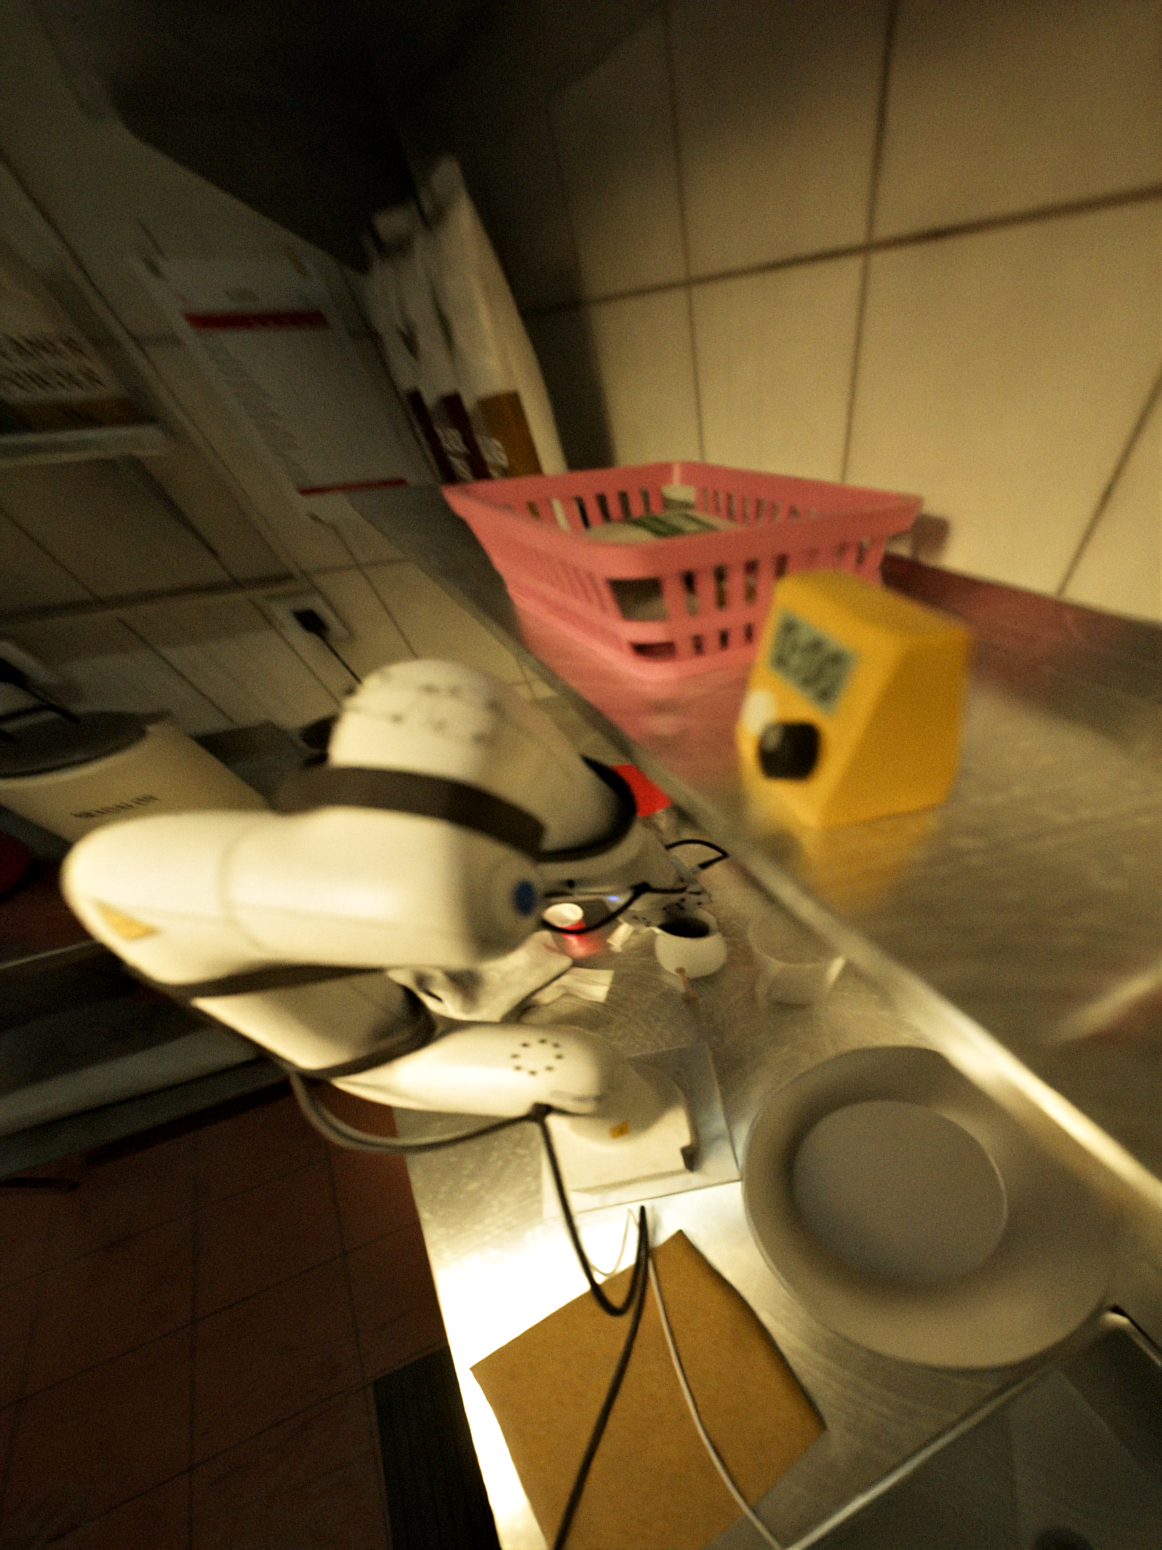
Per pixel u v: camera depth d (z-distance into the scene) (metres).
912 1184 0.518
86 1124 1.215
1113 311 0.207
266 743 1.110
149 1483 0.946
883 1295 0.439
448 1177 0.540
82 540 0.797
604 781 0.330
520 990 0.635
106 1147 1.363
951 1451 0.581
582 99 0.351
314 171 0.547
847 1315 0.392
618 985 0.698
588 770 0.275
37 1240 1.220
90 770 0.727
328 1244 1.196
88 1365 1.062
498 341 0.417
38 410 0.633
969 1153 0.537
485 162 0.467
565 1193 0.305
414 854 0.177
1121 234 0.195
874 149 0.240
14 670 0.841
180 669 0.967
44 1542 0.902
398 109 0.510
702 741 0.246
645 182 0.346
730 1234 0.497
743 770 0.228
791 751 0.169
